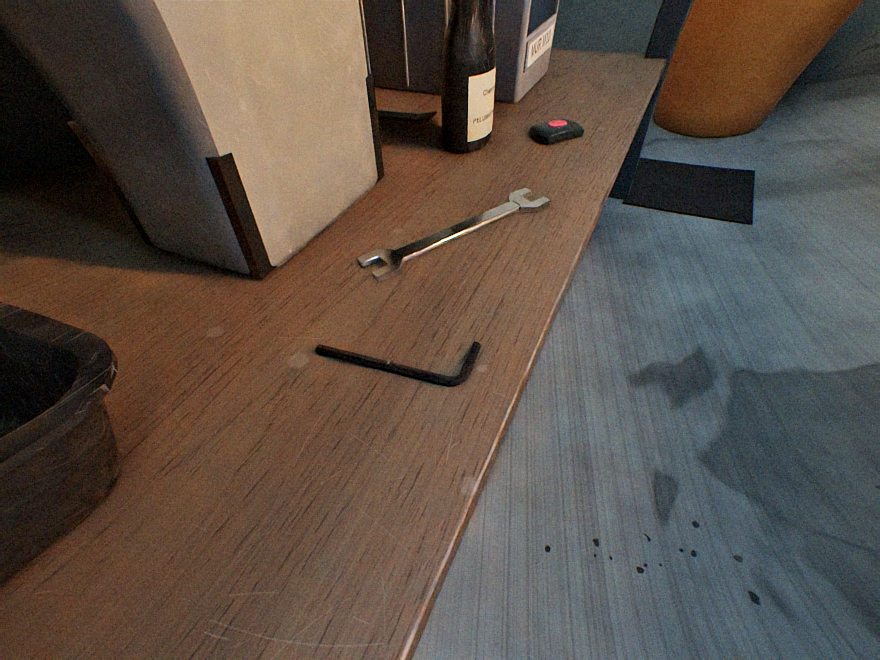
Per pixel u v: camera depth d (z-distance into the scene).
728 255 0.707
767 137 0.989
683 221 0.780
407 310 0.310
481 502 0.440
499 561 0.401
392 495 0.216
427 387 0.261
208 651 0.176
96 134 0.303
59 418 0.168
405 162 0.476
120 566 0.199
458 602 0.380
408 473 0.223
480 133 0.476
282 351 0.286
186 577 0.194
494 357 0.276
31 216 0.412
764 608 0.378
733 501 0.434
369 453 0.232
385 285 0.331
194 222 0.320
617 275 0.682
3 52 0.458
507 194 0.420
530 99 0.595
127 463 0.234
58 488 0.190
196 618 0.184
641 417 0.502
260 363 0.279
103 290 0.337
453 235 0.366
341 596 0.186
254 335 0.297
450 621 0.371
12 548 0.189
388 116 0.560
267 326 0.303
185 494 0.220
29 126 0.472
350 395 0.259
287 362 0.279
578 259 0.353
